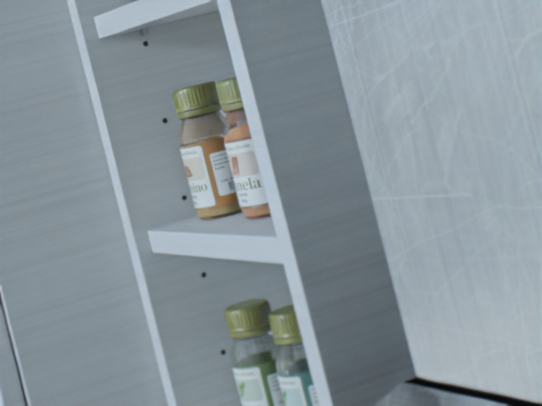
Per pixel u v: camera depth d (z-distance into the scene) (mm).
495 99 582
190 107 1100
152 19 1031
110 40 1148
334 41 695
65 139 1146
